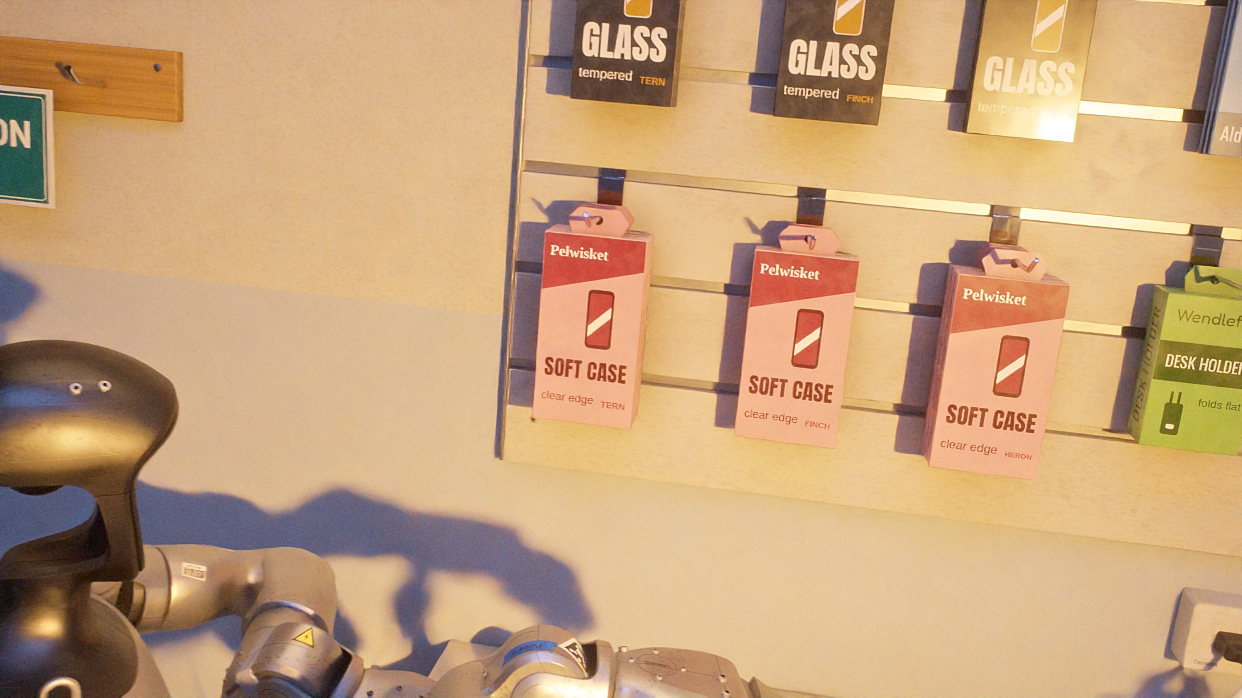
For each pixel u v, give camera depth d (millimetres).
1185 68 994
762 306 1043
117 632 716
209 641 1297
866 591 1166
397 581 1243
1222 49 968
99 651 682
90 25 1154
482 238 1142
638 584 1202
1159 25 989
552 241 1036
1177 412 1007
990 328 995
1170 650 1132
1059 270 1048
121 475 642
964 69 1021
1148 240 1030
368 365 1192
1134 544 1114
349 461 1220
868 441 1111
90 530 716
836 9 975
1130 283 1041
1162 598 1121
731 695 681
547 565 1212
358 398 1202
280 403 1216
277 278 1185
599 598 1212
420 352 1180
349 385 1200
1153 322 1017
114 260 1208
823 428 1058
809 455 1123
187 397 1231
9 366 628
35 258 1221
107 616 729
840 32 978
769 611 1186
